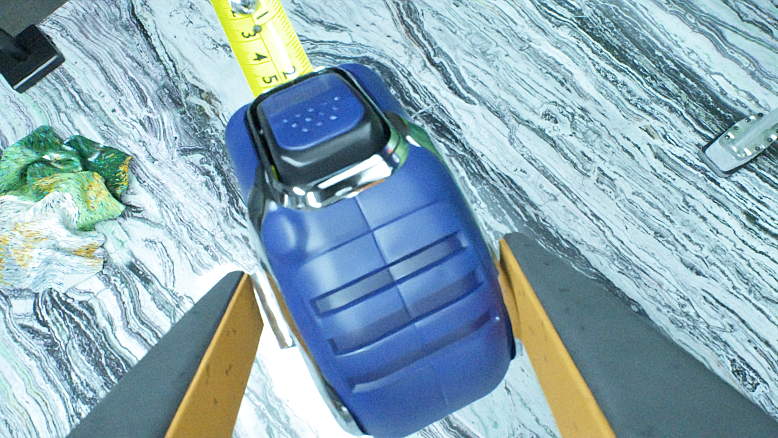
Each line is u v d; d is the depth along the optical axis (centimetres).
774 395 38.5
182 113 51.9
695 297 41.3
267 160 10.0
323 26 53.4
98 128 52.4
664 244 42.8
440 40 51.4
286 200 9.3
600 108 47.3
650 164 45.1
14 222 44.5
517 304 10.3
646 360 7.1
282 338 10.8
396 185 9.3
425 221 9.2
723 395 6.4
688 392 6.5
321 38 53.0
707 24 48.8
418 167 9.5
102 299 46.5
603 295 8.7
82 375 44.5
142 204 49.1
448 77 50.0
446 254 9.4
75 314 46.3
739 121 41.4
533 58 49.6
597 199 44.6
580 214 44.3
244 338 10.7
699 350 40.0
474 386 10.4
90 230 48.5
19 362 45.5
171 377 8.3
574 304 8.6
